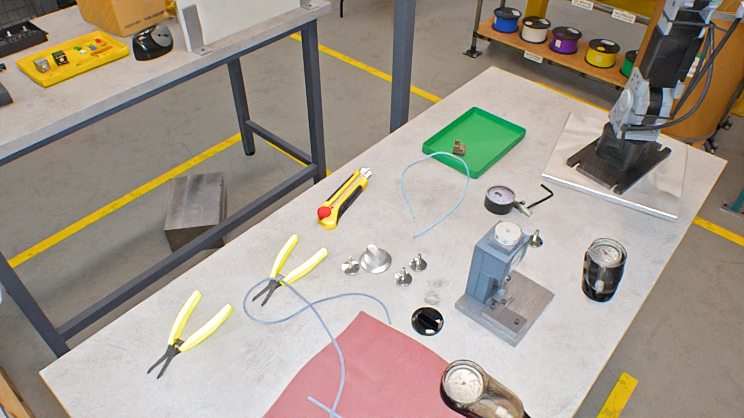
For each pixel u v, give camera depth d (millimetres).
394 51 1439
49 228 2110
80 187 2293
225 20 1463
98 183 2314
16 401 1454
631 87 957
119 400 708
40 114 1201
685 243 2106
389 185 1038
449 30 3467
